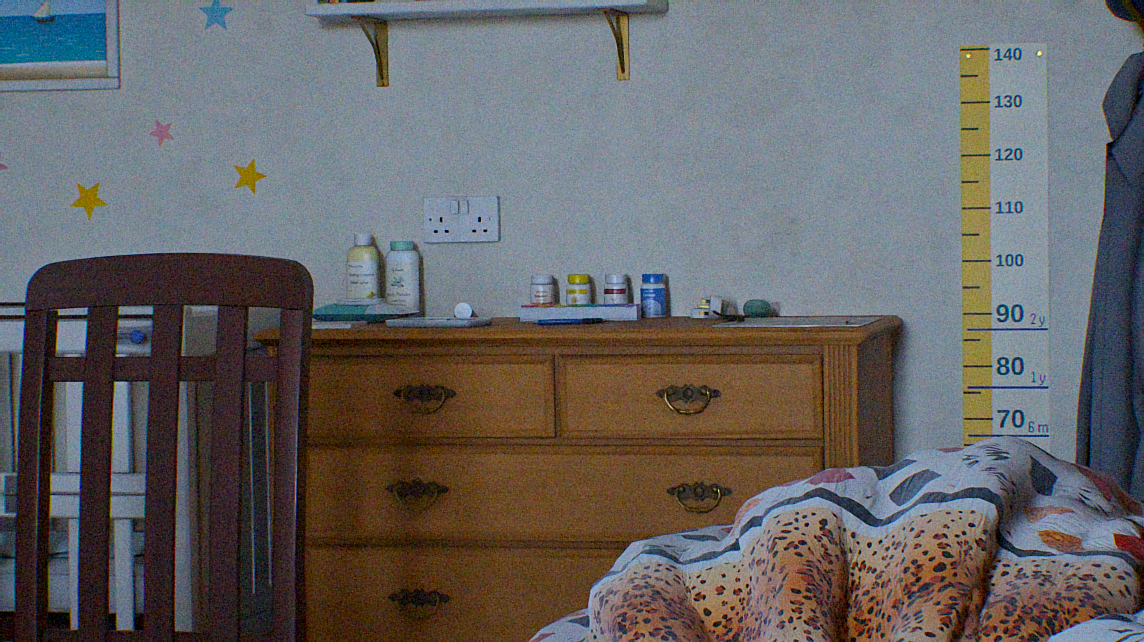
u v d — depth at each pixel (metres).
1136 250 4.878
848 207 5.386
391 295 5.502
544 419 5.023
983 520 2.420
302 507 3.850
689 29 5.440
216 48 5.659
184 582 4.980
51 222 5.757
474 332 5.030
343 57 5.600
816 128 5.393
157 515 3.890
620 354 4.995
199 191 5.682
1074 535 2.495
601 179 5.493
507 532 5.049
